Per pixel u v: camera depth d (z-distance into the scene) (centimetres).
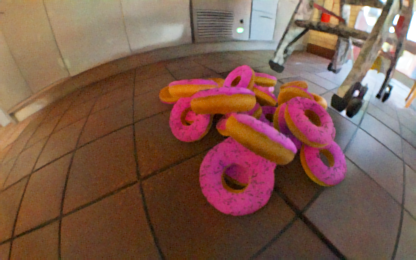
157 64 78.7
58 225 9.4
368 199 17.8
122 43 57.7
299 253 13.1
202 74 59.4
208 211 17.5
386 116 44.2
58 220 10.0
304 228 15.7
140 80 55.9
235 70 33.1
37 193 10.9
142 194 18.3
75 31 34.6
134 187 18.6
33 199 9.6
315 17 138.6
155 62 83.9
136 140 26.7
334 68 82.9
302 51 176.5
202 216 16.8
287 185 21.1
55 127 27.8
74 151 22.0
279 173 22.8
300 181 21.6
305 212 17.5
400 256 8.6
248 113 23.1
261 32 113.9
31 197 9.5
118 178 19.2
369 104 51.3
